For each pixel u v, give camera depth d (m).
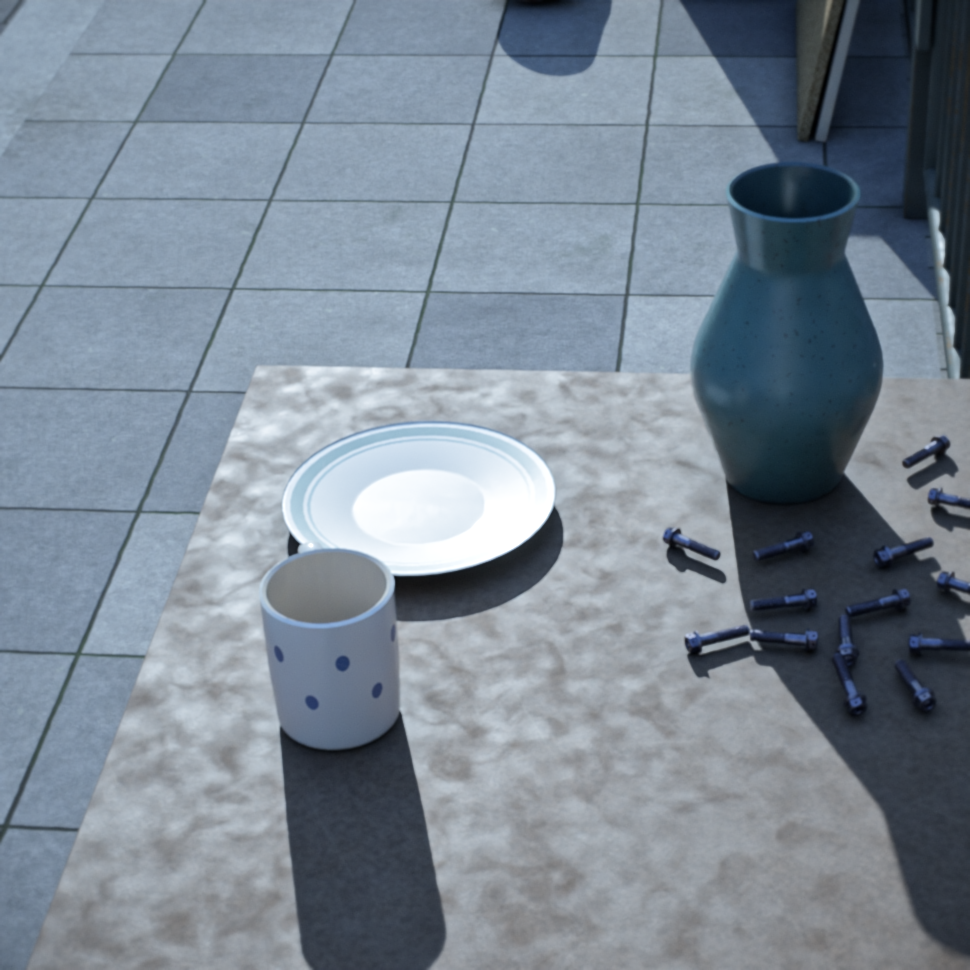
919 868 1.231
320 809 1.293
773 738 1.328
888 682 1.367
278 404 1.671
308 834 1.275
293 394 1.683
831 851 1.245
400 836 1.271
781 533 1.504
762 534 1.504
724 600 1.444
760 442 1.482
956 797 1.278
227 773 1.323
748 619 1.426
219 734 1.353
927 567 1.465
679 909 1.213
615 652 1.404
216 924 1.218
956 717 1.337
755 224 1.420
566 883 1.233
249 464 1.604
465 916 1.215
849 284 1.460
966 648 1.379
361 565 1.340
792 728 1.335
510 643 1.416
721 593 1.451
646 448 1.599
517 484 1.549
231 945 1.204
